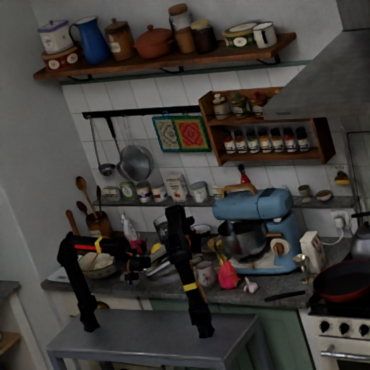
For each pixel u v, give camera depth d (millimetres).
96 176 5418
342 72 3851
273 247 4449
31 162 5108
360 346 4156
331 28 4263
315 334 4264
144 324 4614
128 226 5138
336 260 4471
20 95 5054
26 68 5084
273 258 4572
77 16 4978
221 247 4707
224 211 4506
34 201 5123
